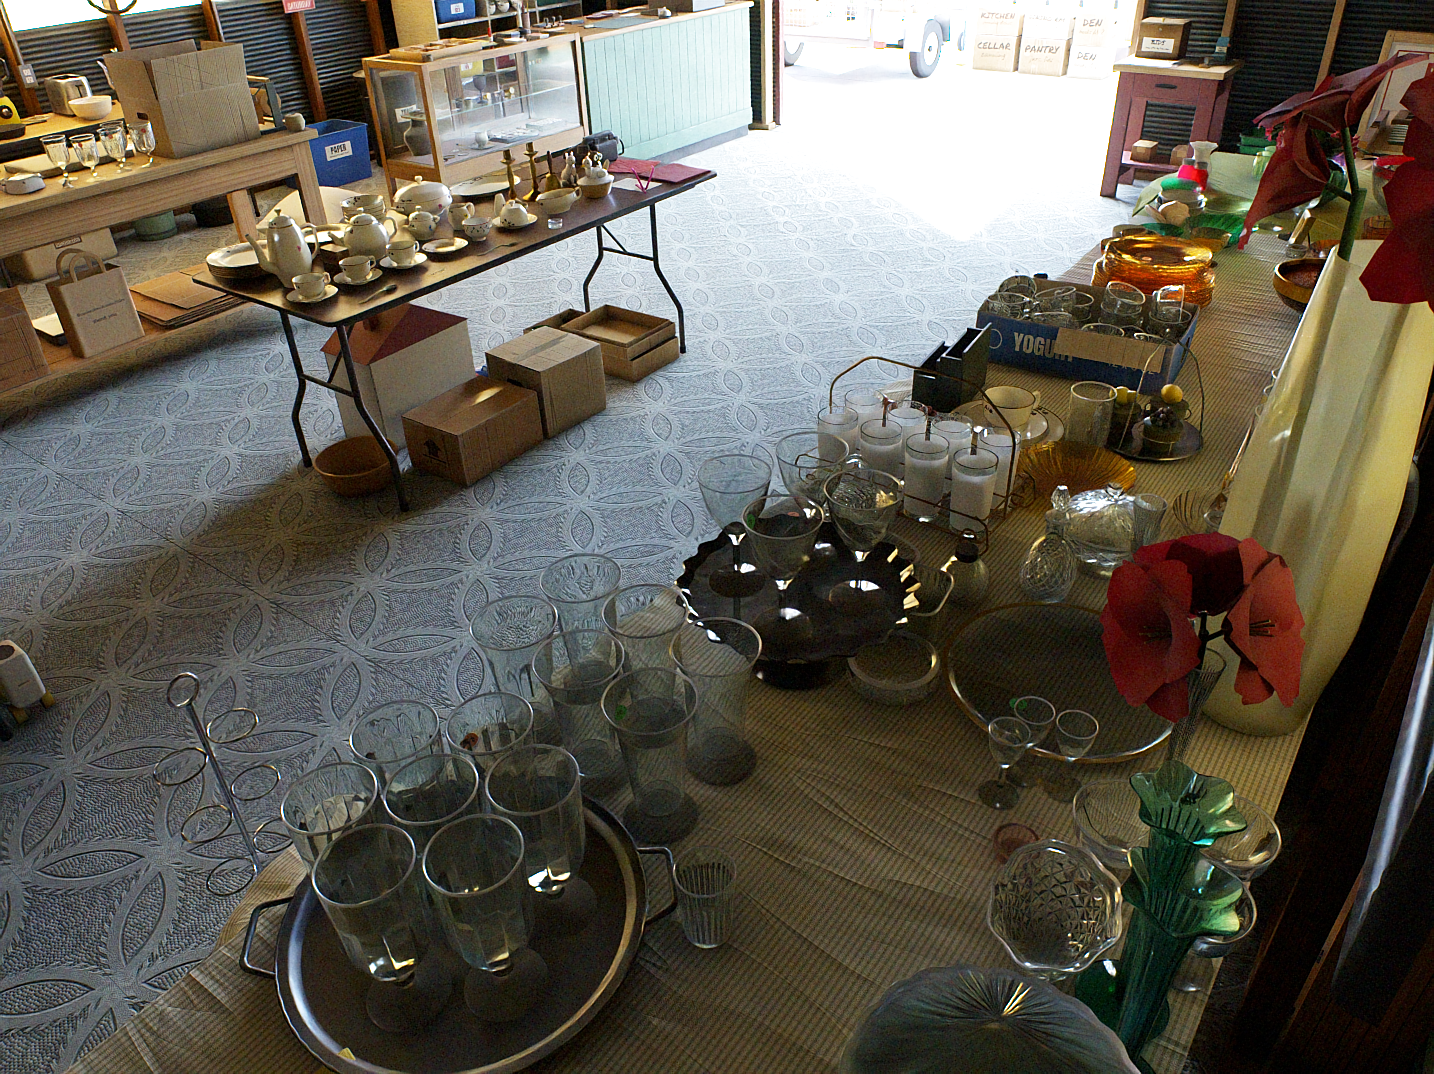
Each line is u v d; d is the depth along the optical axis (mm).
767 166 6964
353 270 3069
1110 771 1172
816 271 5197
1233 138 6070
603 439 3780
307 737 2537
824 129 7832
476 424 3479
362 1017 947
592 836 1116
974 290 4903
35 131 5326
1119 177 6332
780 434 3764
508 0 7881
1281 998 1697
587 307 4628
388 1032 934
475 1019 942
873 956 988
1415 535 2379
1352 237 961
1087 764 1183
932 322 4592
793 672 1308
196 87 4075
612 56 6356
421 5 7095
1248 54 5828
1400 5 5302
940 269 5160
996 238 5536
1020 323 2017
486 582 3058
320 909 1048
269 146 4325
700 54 7014
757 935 1012
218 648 2841
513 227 3509
